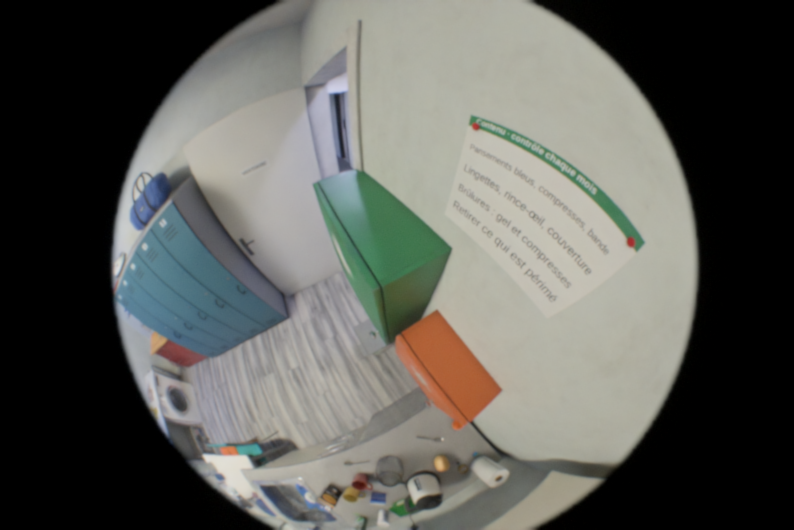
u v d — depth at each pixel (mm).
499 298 230
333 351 1601
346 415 1219
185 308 622
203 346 928
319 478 350
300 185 1113
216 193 671
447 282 339
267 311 1385
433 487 317
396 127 240
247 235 1073
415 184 282
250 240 1122
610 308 84
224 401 892
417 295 349
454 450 530
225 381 1065
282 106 595
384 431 619
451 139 174
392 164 309
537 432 220
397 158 286
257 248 1219
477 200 191
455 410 287
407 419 651
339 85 2095
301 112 705
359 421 1198
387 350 1664
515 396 272
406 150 254
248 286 1093
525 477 223
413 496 278
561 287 135
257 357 1391
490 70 80
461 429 606
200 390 784
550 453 169
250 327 1343
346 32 123
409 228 298
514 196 147
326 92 706
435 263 279
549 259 139
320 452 639
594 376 100
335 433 1081
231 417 800
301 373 1405
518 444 320
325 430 1082
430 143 205
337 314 1851
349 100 287
